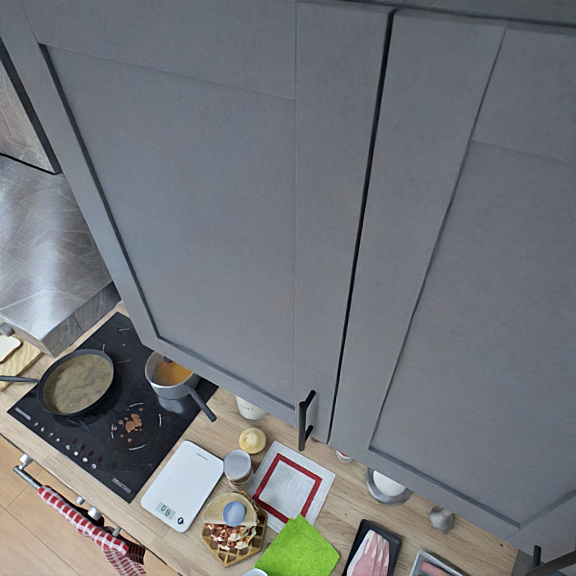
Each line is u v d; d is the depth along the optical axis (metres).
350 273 0.437
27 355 1.531
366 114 0.315
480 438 0.523
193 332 0.762
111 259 0.720
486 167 0.303
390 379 0.526
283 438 1.326
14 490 2.065
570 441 0.444
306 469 1.256
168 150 0.470
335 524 1.151
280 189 0.421
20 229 0.789
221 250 0.545
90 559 1.858
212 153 0.437
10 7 0.438
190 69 0.371
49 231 0.767
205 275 0.607
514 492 0.564
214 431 1.343
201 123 0.417
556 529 0.556
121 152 0.517
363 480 1.233
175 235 0.578
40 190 0.800
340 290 0.463
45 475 2.115
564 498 0.510
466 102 0.274
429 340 0.454
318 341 0.553
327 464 1.267
